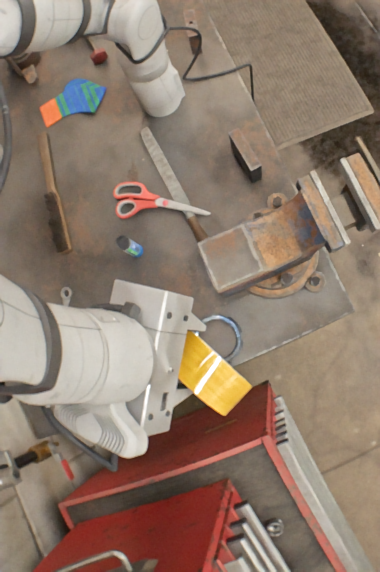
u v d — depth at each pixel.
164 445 0.949
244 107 0.913
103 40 0.948
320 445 1.561
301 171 1.838
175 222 0.844
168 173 0.857
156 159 0.865
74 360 0.233
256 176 0.843
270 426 0.819
